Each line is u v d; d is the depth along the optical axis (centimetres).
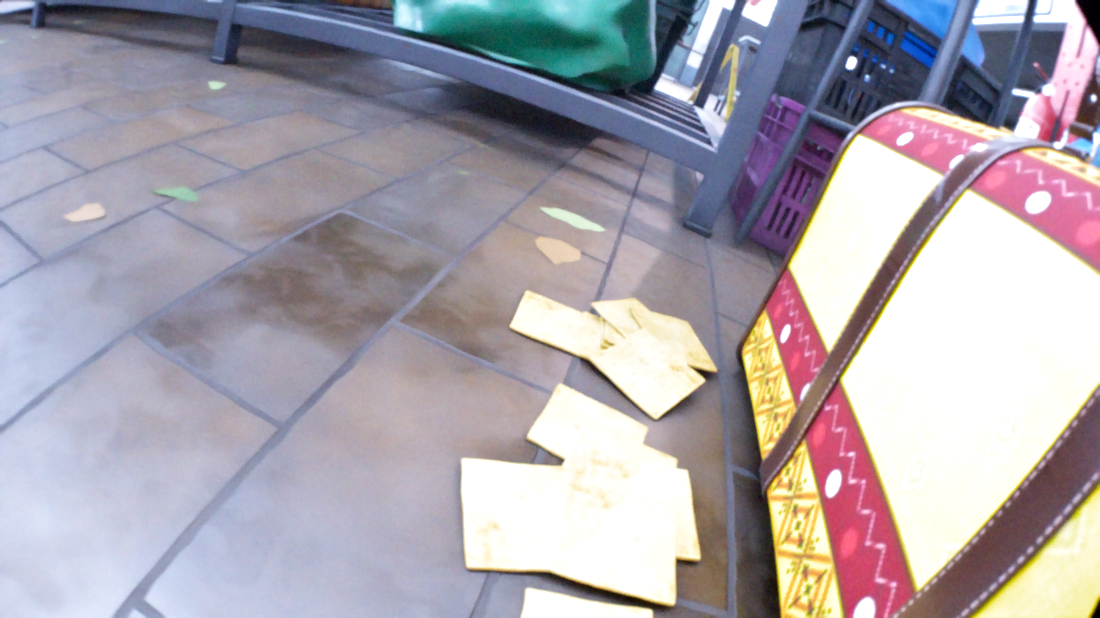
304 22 78.6
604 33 81.2
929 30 62.4
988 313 16.1
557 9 79.5
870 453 21.2
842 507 21.8
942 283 19.9
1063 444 10.0
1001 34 368.0
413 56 77.9
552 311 44.2
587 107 75.8
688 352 44.3
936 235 21.7
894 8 62.9
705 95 171.4
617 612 22.5
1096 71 15.2
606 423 34.4
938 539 14.3
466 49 93.0
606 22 80.8
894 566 16.1
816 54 73.9
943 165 23.6
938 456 16.3
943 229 21.2
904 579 15.2
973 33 62.4
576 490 27.7
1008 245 16.2
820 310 32.4
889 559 16.6
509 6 80.9
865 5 57.0
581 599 22.7
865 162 32.7
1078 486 8.8
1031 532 9.9
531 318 42.1
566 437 32.1
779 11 62.4
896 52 67.3
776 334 39.3
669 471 31.0
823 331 30.9
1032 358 12.9
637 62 89.0
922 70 67.0
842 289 30.1
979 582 11.2
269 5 88.5
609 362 39.6
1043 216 14.7
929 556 14.4
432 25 83.9
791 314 37.5
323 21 77.9
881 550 17.4
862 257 28.7
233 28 82.3
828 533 22.1
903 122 31.2
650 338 42.5
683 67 1124.9
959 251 19.4
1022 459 11.8
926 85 37.3
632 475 30.1
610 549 25.2
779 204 133.8
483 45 86.4
